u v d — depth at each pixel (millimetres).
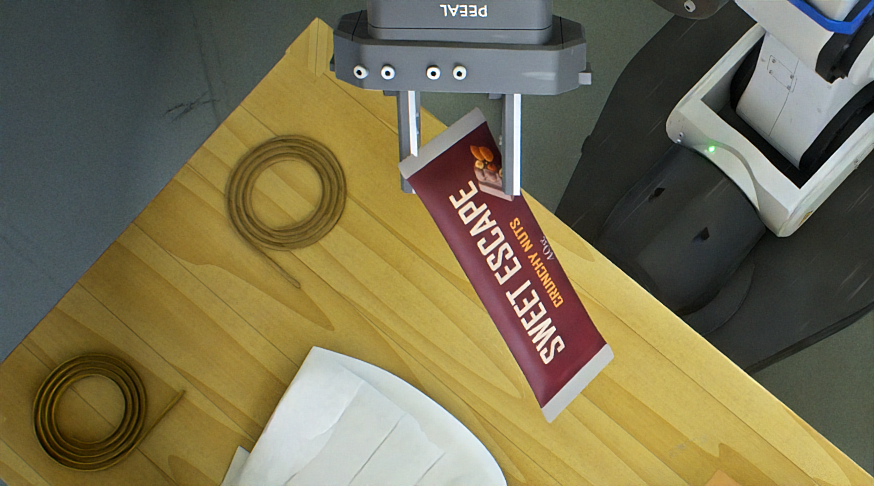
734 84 1563
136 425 886
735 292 1637
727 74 1548
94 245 1859
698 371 888
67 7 1930
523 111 1887
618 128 1702
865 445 1786
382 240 909
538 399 700
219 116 1893
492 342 894
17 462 883
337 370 874
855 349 1812
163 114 1895
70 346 898
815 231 1671
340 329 897
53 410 886
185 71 1908
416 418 877
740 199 1499
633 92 1711
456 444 875
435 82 618
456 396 887
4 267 1855
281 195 916
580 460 877
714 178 1493
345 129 925
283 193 917
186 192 918
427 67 614
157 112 1896
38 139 1891
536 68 621
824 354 1812
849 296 1654
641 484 873
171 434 885
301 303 901
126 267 908
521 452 879
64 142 1889
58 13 1928
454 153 664
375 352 894
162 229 913
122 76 1908
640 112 1706
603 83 1894
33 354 897
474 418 884
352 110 928
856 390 1801
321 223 912
